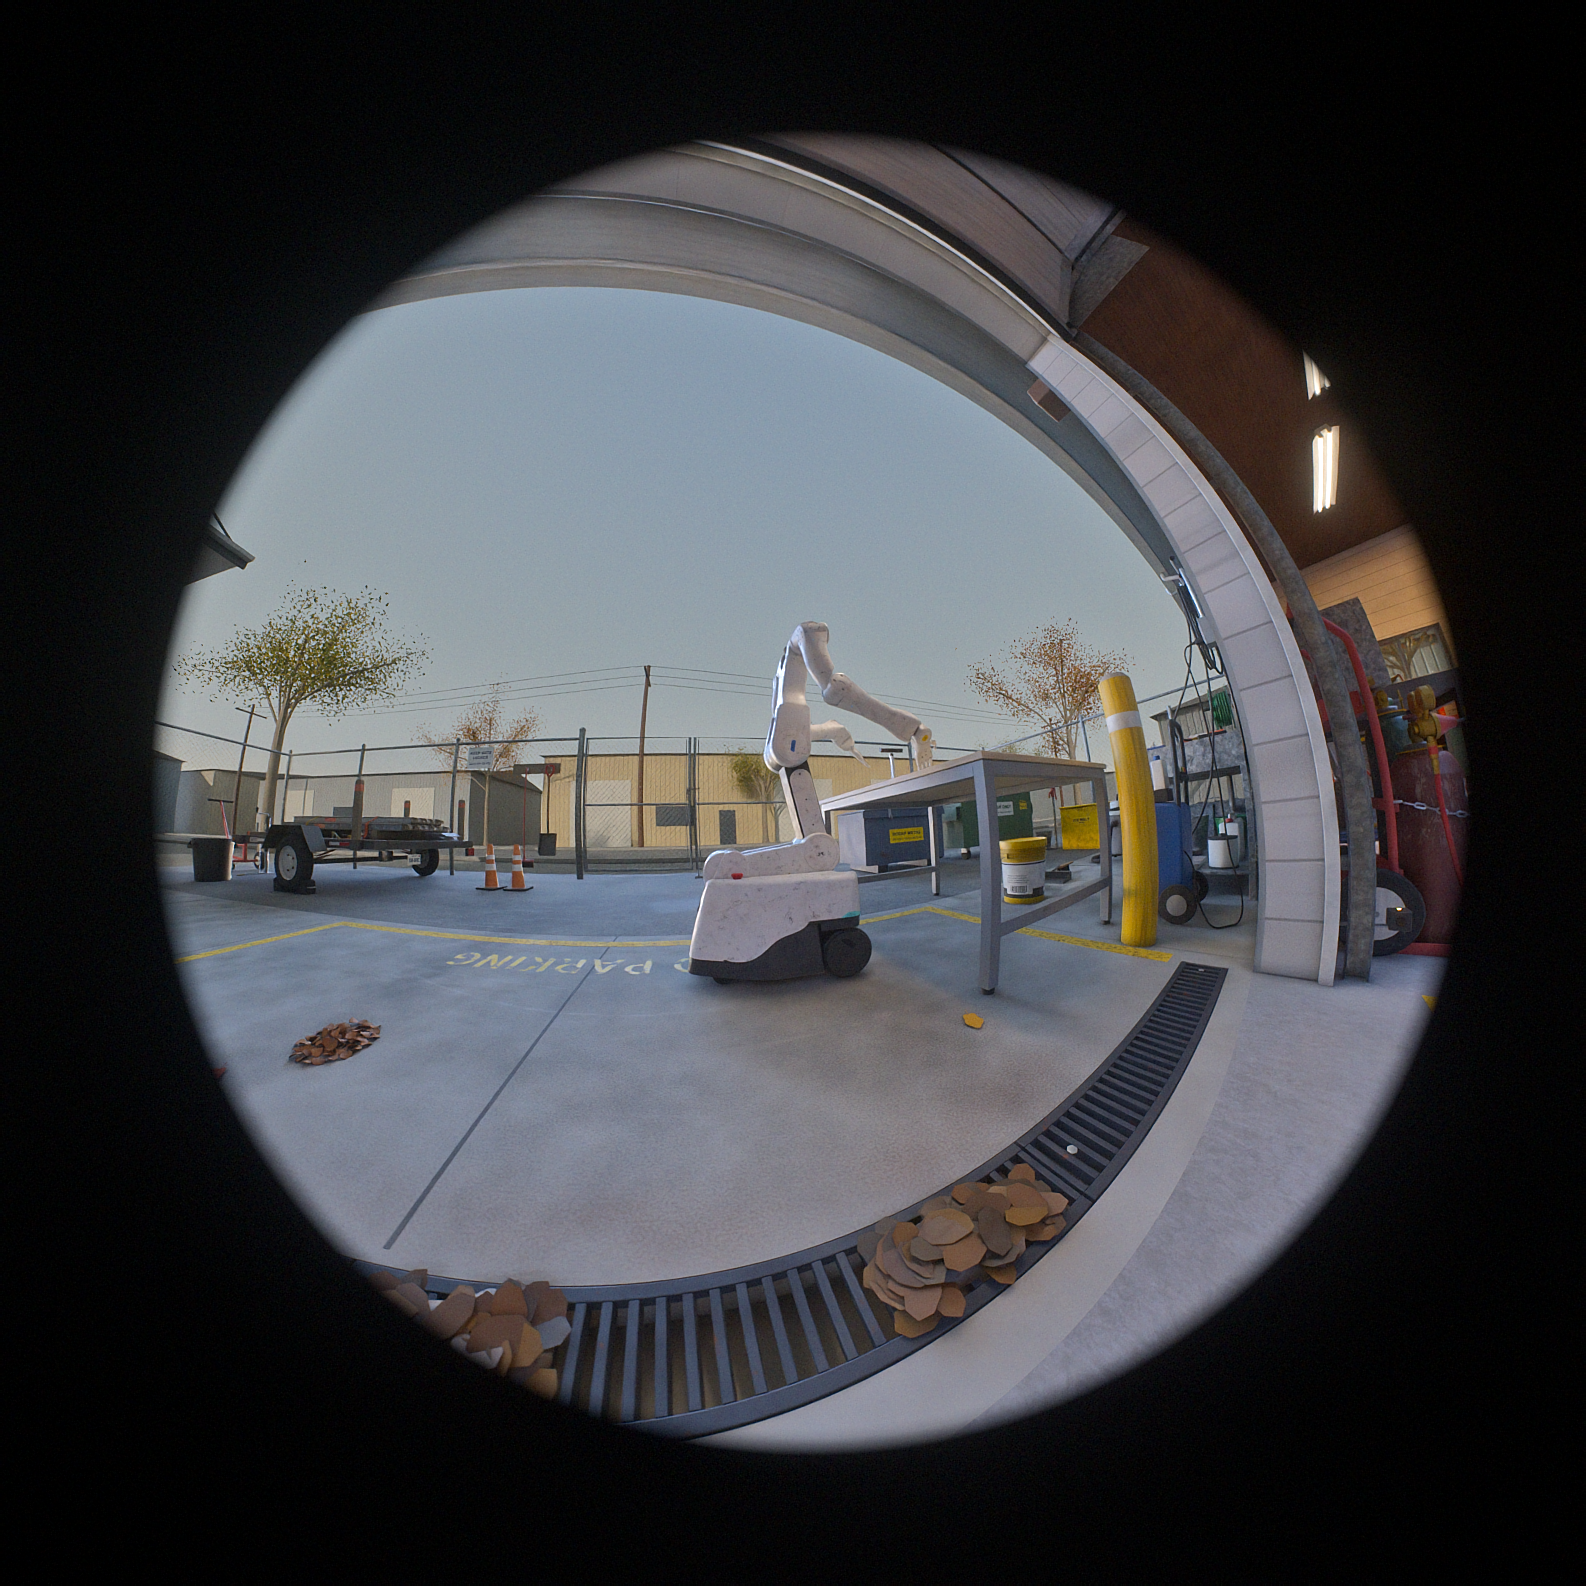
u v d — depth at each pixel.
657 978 1.037
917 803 2.307
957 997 0.817
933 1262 0.143
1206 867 1.007
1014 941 1.156
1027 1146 0.278
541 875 3.675
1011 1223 0.164
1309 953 0.261
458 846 2.514
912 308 0.781
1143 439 0.472
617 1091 0.443
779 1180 0.290
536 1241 0.125
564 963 1.045
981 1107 0.388
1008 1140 0.301
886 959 1.204
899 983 0.976
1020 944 1.111
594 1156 0.280
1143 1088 0.291
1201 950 0.590
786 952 0.989
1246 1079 0.183
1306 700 0.293
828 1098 0.476
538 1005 0.696
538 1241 0.126
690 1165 0.303
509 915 1.596
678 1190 0.255
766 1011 0.845
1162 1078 0.283
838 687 1.097
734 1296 0.142
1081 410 0.608
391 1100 0.201
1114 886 1.574
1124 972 0.668
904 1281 0.129
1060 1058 0.447
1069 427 1.327
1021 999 0.719
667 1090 0.475
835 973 1.042
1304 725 0.309
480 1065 0.386
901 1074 0.527
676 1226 0.199
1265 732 0.406
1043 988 0.742
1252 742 0.442
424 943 0.875
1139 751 0.840
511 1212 0.146
